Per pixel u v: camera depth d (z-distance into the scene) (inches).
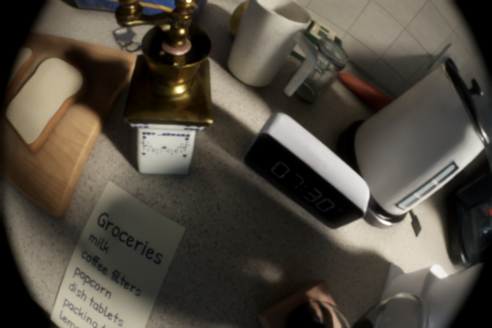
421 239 13.68
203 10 15.53
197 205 9.35
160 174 9.31
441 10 11.53
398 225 13.19
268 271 9.14
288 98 14.06
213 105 11.79
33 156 6.40
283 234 10.13
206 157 10.42
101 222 7.48
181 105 6.26
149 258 7.69
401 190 10.06
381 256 11.56
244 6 13.36
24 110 6.34
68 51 9.00
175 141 7.61
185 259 8.23
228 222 9.51
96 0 10.87
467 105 6.40
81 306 5.65
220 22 15.41
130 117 5.66
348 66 19.50
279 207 10.64
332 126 14.50
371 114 17.30
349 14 16.18
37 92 6.95
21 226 5.57
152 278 7.39
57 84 7.57
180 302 7.40
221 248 8.93
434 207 16.23
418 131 8.55
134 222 8.04
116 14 3.90
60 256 6.12
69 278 5.91
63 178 6.79
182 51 5.35
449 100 6.79
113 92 9.15
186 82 6.29
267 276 9.03
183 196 9.29
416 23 14.00
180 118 6.19
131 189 8.56
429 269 8.67
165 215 8.68
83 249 6.70
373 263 11.15
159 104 6.01
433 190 9.35
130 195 8.41
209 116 6.55
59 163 6.91
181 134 7.36
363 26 16.62
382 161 10.50
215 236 9.06
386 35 16.38
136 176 8.87
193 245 8.58
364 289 10.23
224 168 10.51
